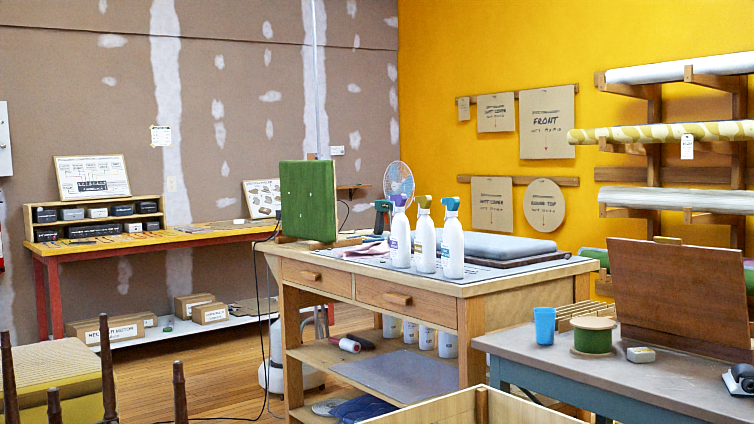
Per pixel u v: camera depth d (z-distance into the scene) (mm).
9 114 4368
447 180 5692
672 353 1908
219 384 3926
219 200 5218
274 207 5324
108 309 4791
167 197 4986
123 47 4748
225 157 5226
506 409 1919
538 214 4855
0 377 2412
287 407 3243
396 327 3335
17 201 4423
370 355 3079
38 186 4489
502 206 5134
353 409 2970
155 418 3454
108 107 4713
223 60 5172
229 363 4309
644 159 4197
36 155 4471
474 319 2186
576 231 4661
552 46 4694
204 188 5144
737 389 1574
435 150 5784
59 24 4478
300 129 5586
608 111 4376
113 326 4275
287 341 3212
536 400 2214
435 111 5742
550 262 2458
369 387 2670
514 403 1892
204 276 5184
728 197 3448
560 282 2435
